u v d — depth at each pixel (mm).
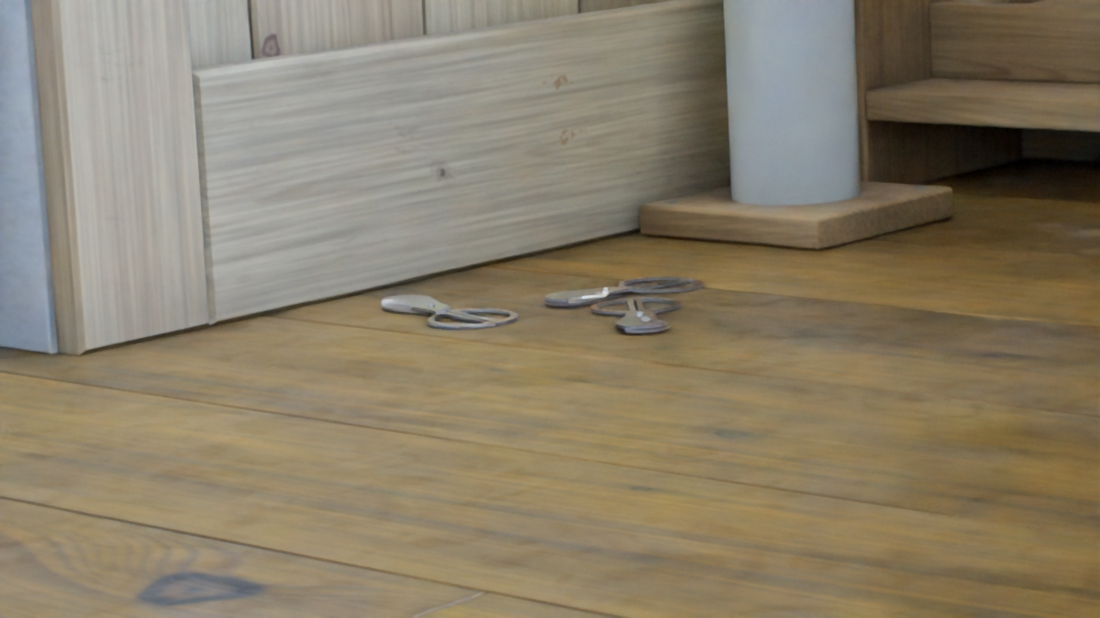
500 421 1418
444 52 1813
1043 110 1960
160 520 1261
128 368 1589
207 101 1680
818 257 1826
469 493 1281
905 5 2078
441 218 1822
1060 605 1074
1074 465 1277
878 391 1442
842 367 1501
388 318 1696
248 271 1712
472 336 1630
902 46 2079
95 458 1383
